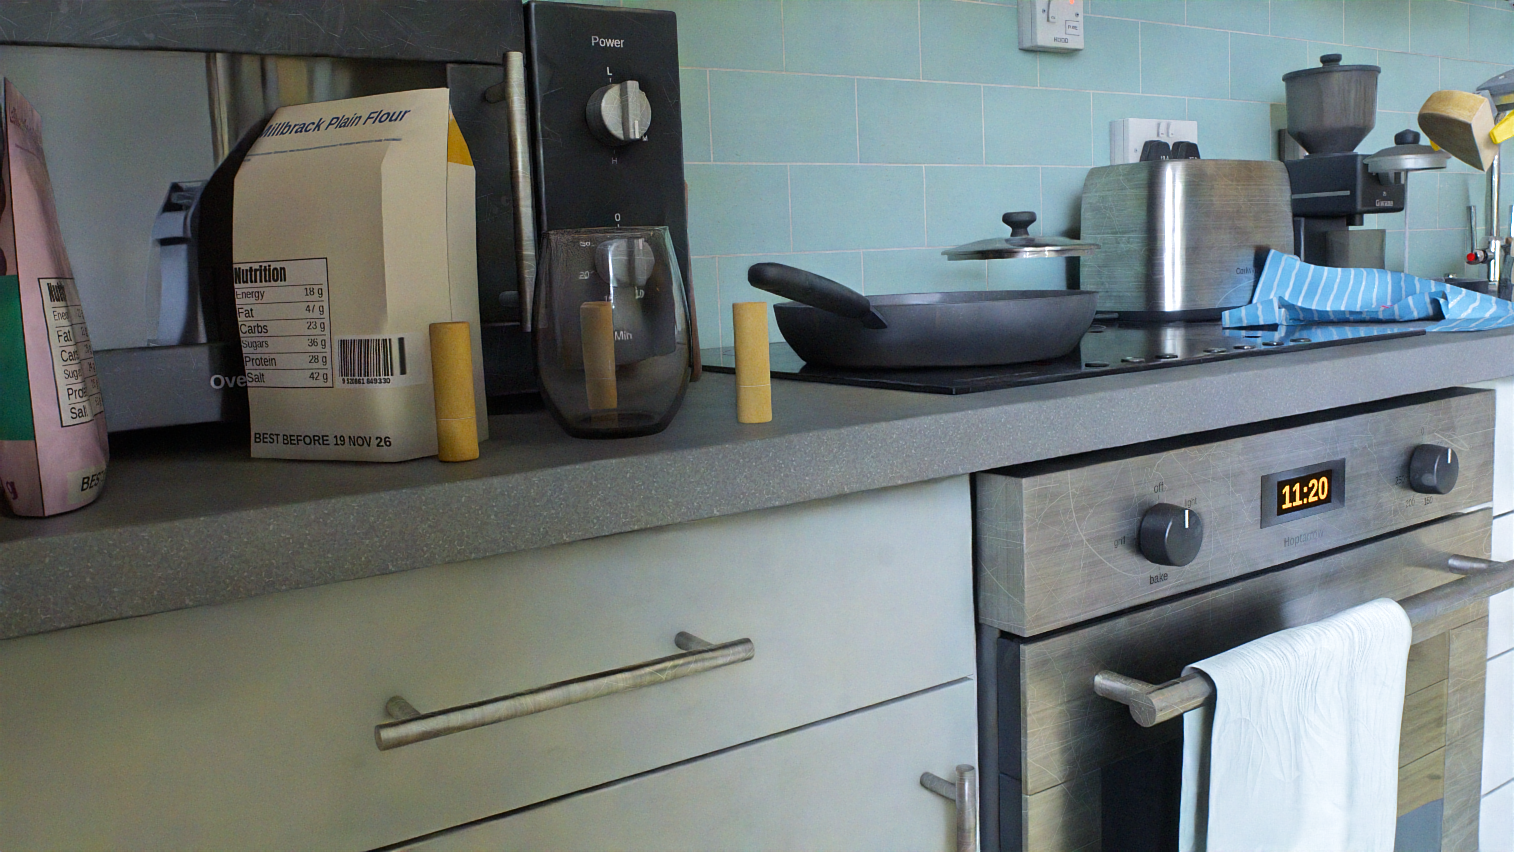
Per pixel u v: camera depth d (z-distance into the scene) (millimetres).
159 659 534
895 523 759
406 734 553
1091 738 812
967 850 756
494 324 792
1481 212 2230
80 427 524
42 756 511
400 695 595
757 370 709
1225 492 870
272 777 564
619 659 660
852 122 1426
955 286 1533
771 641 714
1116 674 801
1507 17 2235
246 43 695
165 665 535
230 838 556
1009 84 1557
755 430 684
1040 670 780
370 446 626
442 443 616
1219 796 787
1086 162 1644
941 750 795
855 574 744
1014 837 815
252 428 663
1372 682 882
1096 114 1648
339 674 578
